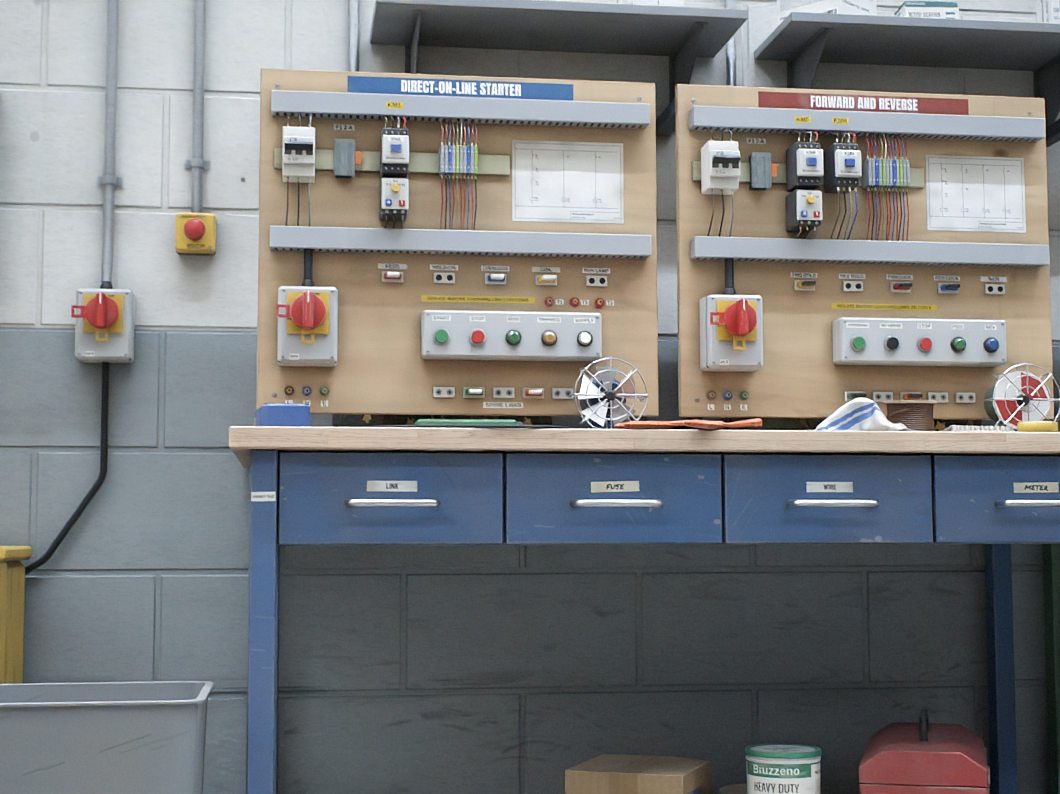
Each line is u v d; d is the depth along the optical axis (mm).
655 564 3137
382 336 2828
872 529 2552
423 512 2454
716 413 2902
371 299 2831
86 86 3063
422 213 2857
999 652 3142
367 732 3033
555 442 2455
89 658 2972
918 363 2920
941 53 3211
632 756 2866
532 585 3100
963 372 2975
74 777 2170
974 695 3209
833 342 2935
